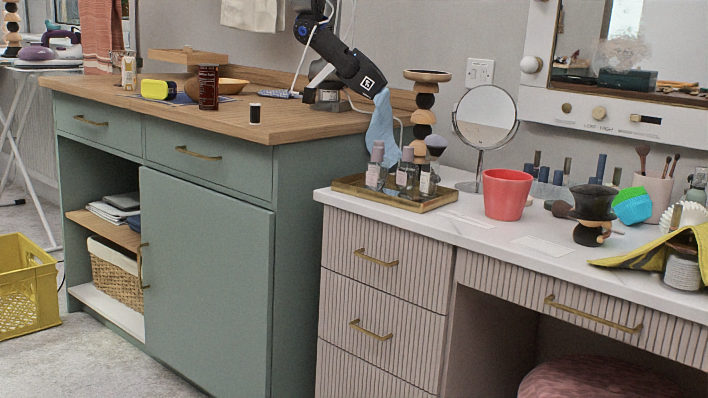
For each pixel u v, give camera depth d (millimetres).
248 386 1734
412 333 1436
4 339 2246
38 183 3886
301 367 1771
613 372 1410
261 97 2045
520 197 1376
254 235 1604
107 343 2285
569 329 1699
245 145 1598
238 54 2480
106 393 1995
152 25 2831
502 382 1661
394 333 1472
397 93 1964
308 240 1673
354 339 1563
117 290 2347
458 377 1463
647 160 1548
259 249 1600
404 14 1941
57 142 2296
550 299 1177
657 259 1125
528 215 1454
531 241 1277
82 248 2460
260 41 2385
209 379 1858
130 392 2008
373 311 1504
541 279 1205
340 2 1796
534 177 1663
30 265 2521
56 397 1959
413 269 1403
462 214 1427
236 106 1829
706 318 1011
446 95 1892
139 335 2137
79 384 2032
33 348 2222
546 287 1200
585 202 1243
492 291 1279
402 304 1442
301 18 1657
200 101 1717
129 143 1966
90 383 2042
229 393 1801
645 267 1141
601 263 1139
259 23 2130
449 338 1393
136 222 2195
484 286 1289
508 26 1726
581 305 1158
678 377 1532
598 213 1241
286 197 1576
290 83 2266
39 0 3813
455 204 1504
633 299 1083
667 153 1516
